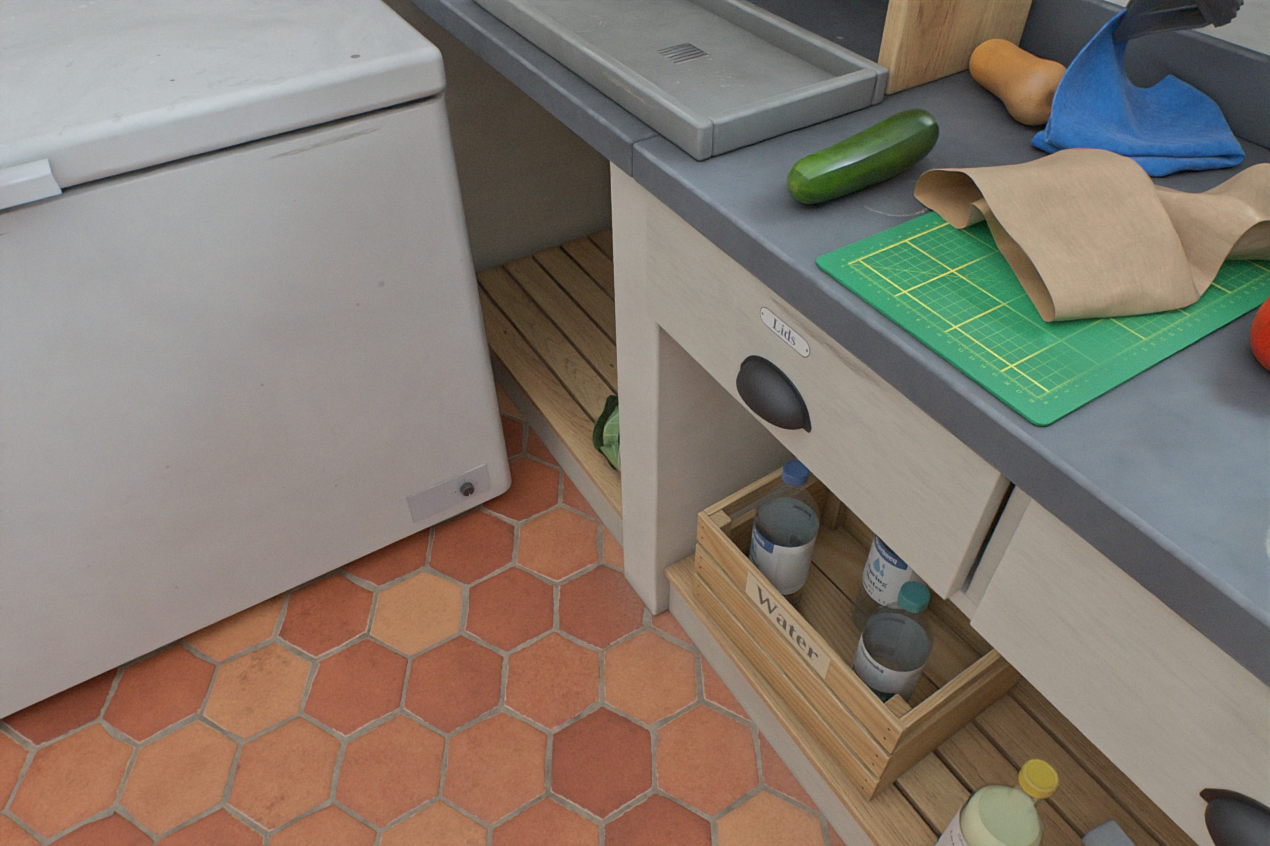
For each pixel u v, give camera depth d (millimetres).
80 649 1271
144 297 1005
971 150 787
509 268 1940
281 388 1181
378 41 1026
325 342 1174
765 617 1126
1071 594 559
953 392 562
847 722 1038
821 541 1363
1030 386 551
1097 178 618
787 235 690
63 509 1116
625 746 1271
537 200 1902
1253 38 773
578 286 1886
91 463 1098
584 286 1886
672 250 849
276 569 1384
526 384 1657
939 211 704
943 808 1072
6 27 1077
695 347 887
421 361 1283
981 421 550
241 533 1300
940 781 1097
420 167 1091
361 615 1441
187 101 913
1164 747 540
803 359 723
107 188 914
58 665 1267
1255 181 664
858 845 1128
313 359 1180
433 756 1264
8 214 880
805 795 1215
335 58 990
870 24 1014
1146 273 588
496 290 1880
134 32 1058
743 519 1237
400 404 1312
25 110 902
